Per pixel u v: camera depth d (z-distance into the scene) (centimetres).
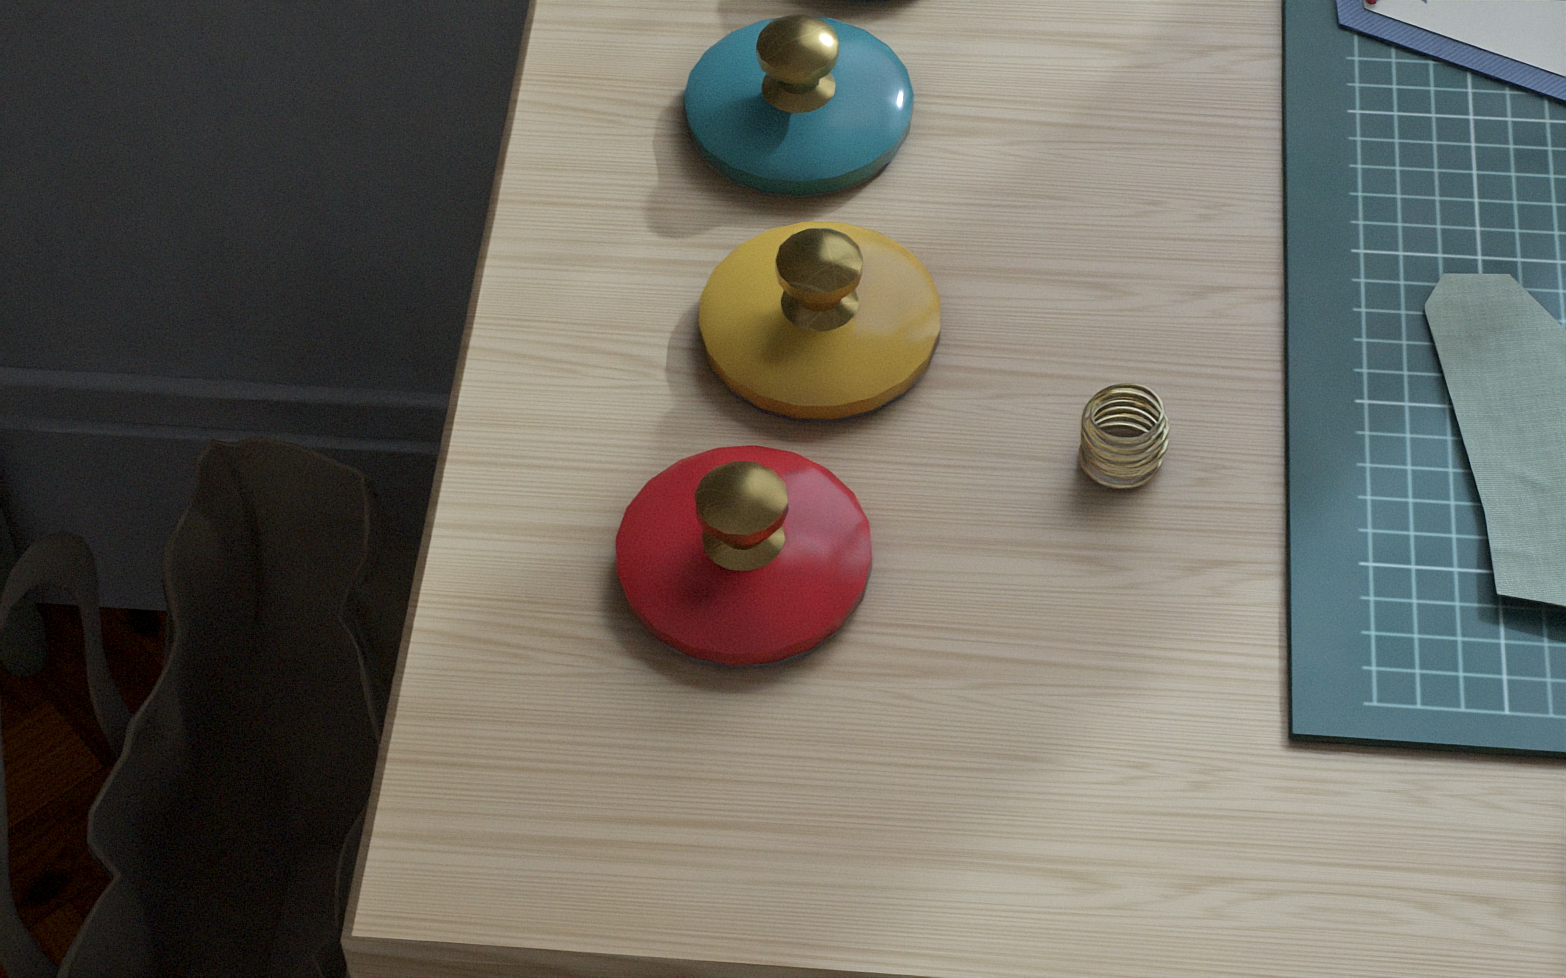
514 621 72.7
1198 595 72.9
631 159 81.7
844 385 75.5
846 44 82.6
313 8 143.0
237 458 145.2
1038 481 75.0
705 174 81.3
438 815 69.6
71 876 171.8
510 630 72.6
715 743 70.6
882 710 71.1
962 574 73.4
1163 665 71.7
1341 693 70.8
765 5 85.1
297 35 144.6
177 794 144.9
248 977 165.4
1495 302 77.6
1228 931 67.5
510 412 76.6
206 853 161.2
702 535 72.7
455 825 69.4
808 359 76.0
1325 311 77.8
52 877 171.8
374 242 156.2
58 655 180.8
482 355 77.7
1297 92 82.4
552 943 67.5
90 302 162.3
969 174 81.2
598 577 73.5
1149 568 73.4
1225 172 81.1
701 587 71.8
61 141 152.2
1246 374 76.9
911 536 74.1
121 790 137.1
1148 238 79.7
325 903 169.8
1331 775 69.8
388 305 160.2
